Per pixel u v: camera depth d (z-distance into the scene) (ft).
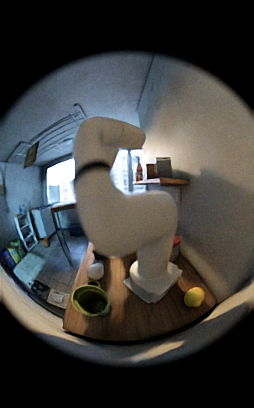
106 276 0.893
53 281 2.149
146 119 1.813
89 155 0.272
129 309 0.445
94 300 0.499
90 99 1.172
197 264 0.760
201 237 0.790
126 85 0.730
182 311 0.287
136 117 3.013
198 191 0.836
